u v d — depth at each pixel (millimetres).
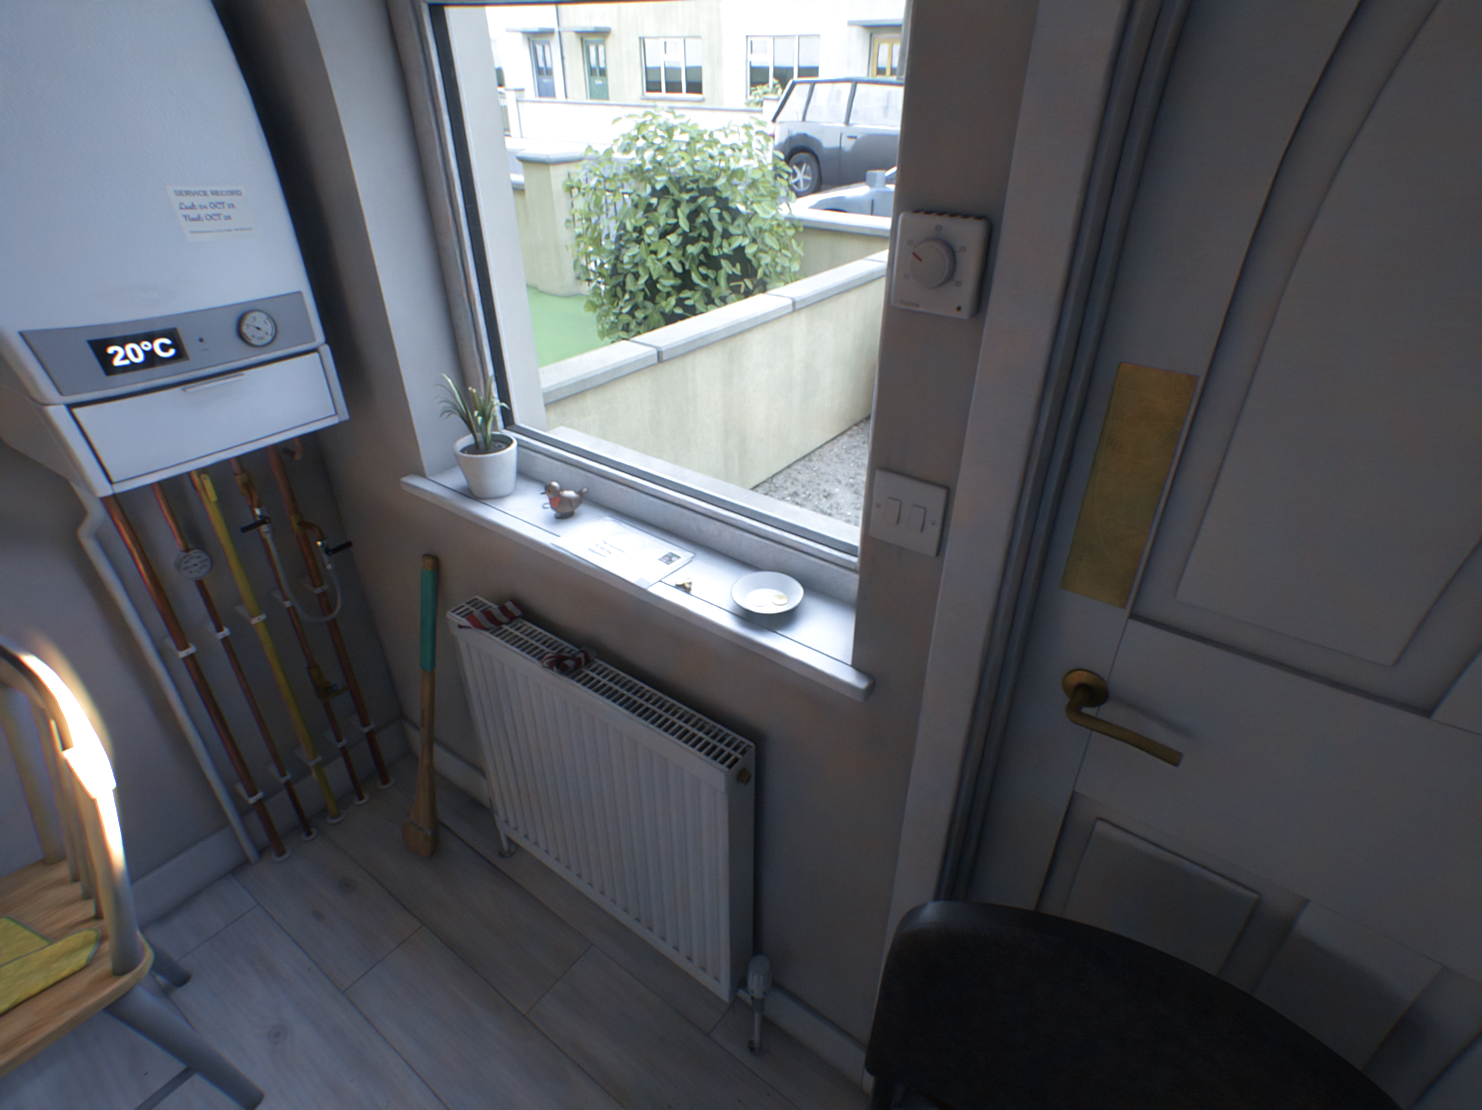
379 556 1817
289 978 1684
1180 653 856
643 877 1481
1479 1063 885
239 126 1202
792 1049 1562
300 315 1346
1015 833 1112
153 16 1118
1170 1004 833
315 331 1377
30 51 1060
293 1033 1593
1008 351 733
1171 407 756
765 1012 1604
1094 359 773
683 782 1244
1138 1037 861
